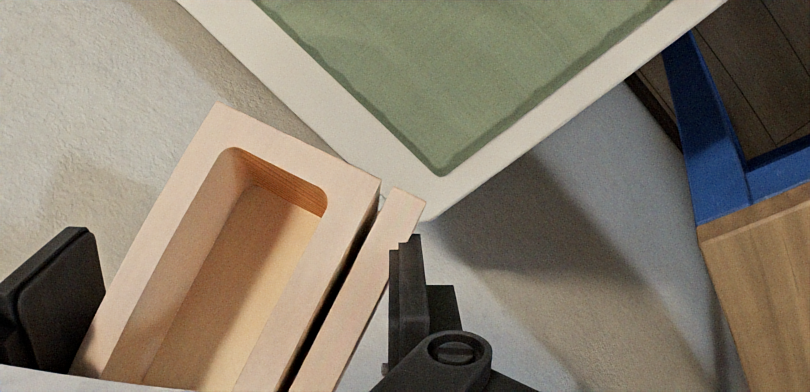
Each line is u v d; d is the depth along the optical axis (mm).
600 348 422
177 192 129
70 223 214
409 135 265
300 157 133
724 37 836
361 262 127
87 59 258
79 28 263
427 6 229
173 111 279
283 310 123
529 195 468
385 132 270
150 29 296
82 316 128
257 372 119
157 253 125
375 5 236
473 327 340
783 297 240
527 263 414
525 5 216
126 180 242
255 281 155
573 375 381
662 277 577
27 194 206
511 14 220
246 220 159
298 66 265
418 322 99
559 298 419
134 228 233
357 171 133
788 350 255
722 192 260
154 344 143
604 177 602
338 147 283
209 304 152
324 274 126
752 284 243
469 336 97
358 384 267
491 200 426
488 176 265
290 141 134
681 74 390
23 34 238
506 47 228
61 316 117
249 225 159
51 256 118
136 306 122
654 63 906
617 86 838
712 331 610
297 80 270
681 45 430
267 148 133
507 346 351
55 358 113
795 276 232
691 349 541
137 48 283
